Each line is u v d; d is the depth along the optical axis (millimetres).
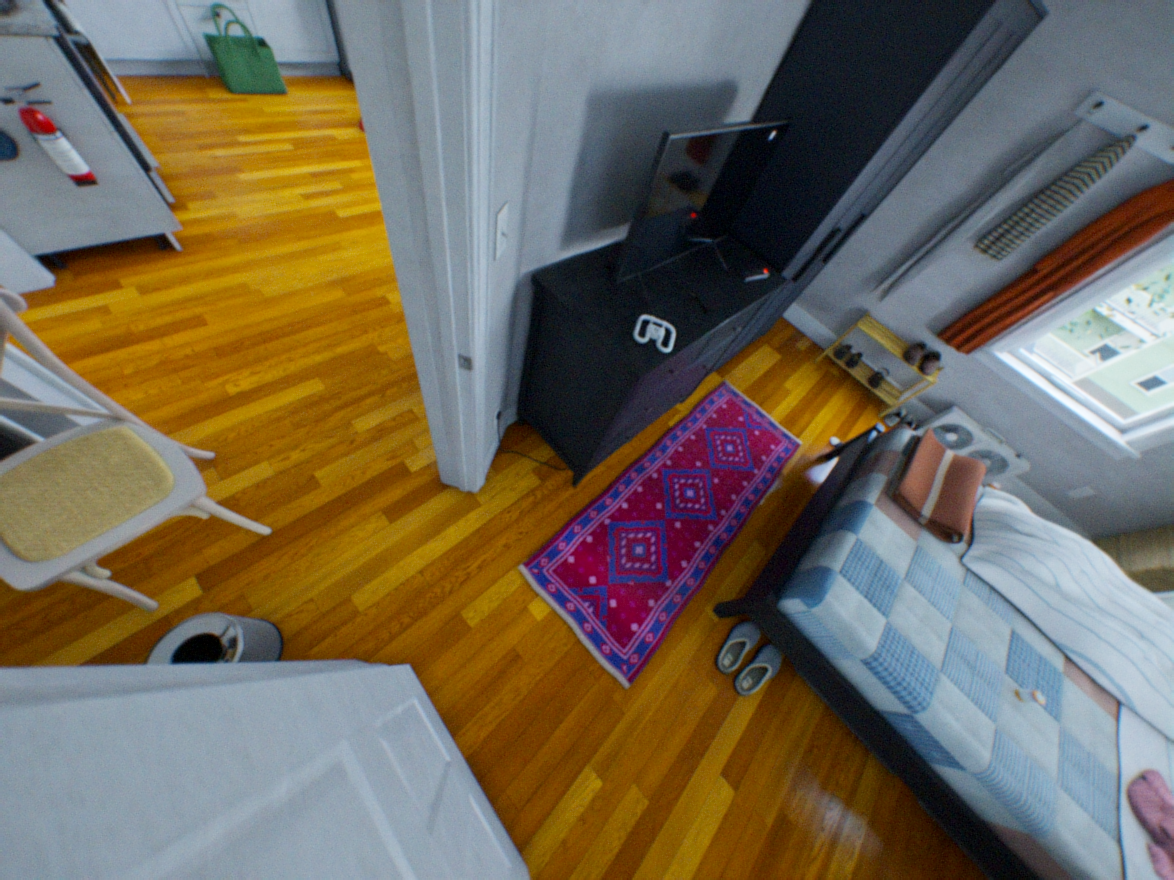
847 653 1345
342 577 1479
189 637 1087
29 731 208
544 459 1973
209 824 277
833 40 1214
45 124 1466
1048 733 1295
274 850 321
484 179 648
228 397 1731
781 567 1598
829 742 1607
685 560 1870
